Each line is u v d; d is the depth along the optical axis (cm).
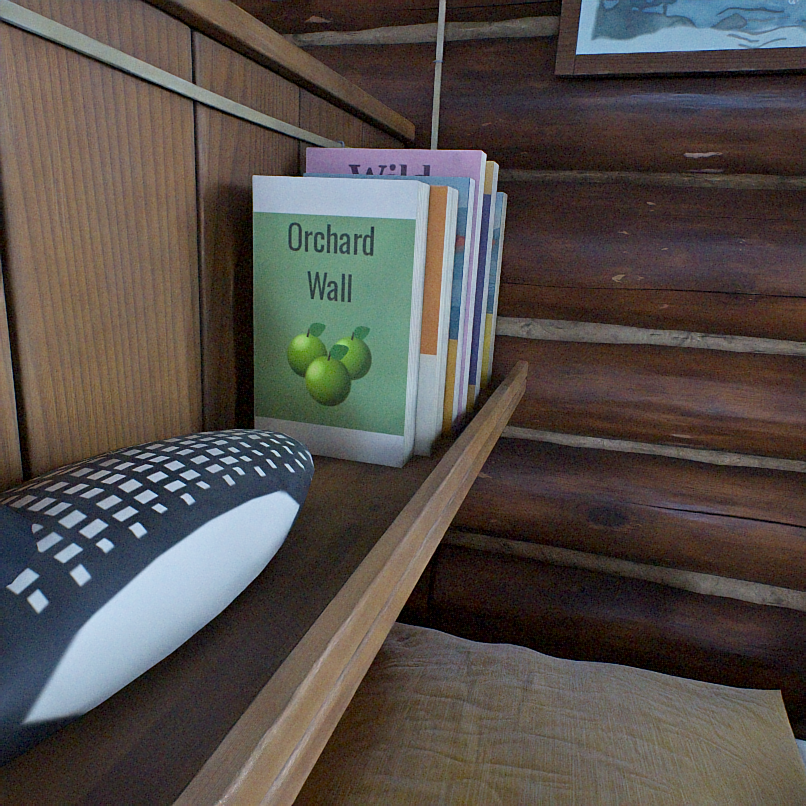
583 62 69.9
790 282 71.1
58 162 29.2
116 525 20.3
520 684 52.3
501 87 75.3
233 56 41.0
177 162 37.0
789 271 70.8
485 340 65.2
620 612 86.4
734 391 75.7
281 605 25.7
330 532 32.3
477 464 45.4
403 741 46.5
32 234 28.3
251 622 24.5
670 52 67.5
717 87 69.3
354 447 42.6
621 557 86.9
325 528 32.7
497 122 76.7
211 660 22.3
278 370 42.9
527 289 80.0
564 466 84.7
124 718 19.5
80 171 30.4
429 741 46.0
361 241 39.3
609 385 79.2
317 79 49.8
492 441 51.7
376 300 39.9
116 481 22.0
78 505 20.5
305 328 41.7
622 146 74.7
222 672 21.7
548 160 78.7
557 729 46.5
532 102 74.7
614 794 40.2
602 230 75.4
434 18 79.0
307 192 39.6
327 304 40.9
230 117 41.4
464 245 45.6
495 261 63.2
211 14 36.5
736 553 79.5
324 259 40.3
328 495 36.9
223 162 41.3
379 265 39.3
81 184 30.6
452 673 54.1
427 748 45.3
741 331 77.1
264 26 41.8
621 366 79.3
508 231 78.4
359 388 41.5
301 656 19.8
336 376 41.8
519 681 52.8
